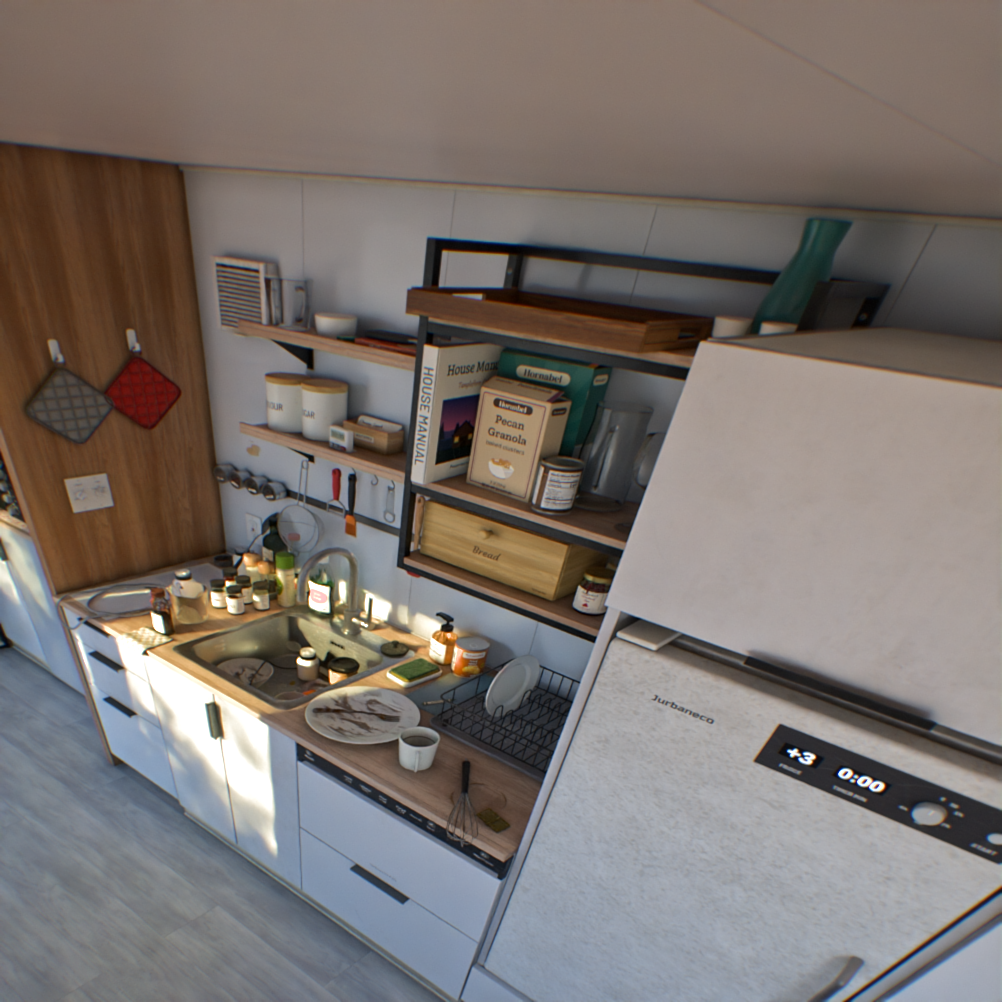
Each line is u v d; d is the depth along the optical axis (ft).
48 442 6.099
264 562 6.958
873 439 2.181
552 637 5.868
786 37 0.795
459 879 5.175
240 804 7.012
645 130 1.560
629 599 3.018
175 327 6.275
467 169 3.175
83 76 1.575
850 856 3.005
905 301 3.399
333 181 4.872
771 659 2.772
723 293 3.833
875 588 2.405
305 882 7.078
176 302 6.156
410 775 5.147
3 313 5.333
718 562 2.691
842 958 3.334
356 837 5.834
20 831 7.913
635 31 0.828
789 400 2.262
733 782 3.169
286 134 2.410
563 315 3.428
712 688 2.974
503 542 4.836
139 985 6.488
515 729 5.713
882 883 2.981
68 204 5.219
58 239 5.301
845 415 2.192
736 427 2.399
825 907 3.233
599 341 3.394
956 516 2.158
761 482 2.445
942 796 2.616
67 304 5.590
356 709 5.747
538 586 4.856
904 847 2.829
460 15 0.832
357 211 4.883
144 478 6.916
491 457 4.586
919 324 3.413
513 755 5.313
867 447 2.202
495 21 0.843
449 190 4.427
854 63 0.873
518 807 4.955
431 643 6.409
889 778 2.704
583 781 3.764
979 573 2.200
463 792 4.942
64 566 6.874
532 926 4.861
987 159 1.515
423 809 4.869
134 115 2.282
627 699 3.283
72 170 5.118
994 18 0.674
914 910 2.957
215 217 5.660
